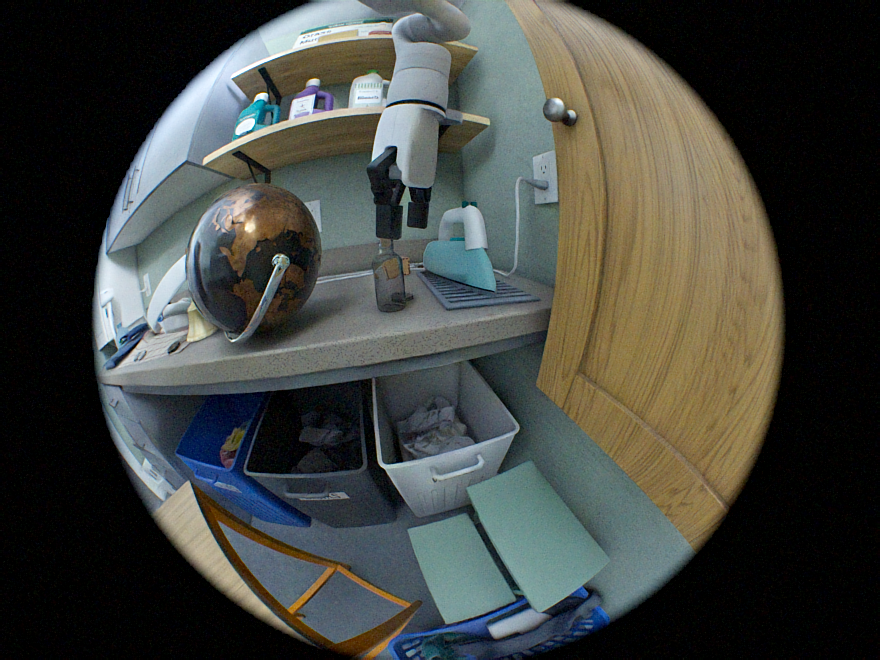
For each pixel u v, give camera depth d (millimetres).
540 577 149
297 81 253
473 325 238
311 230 199
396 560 436
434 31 71
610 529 189
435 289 352
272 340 200
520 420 567
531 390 508
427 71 114
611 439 150
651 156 69
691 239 65
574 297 197
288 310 202
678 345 91
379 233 227
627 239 126
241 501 330
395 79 123
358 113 298
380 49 223
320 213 569
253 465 328
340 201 579
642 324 127
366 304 307
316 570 306
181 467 190
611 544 162
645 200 95
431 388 871
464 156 616
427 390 869
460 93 486
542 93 221
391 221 209
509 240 508
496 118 389
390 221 208
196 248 99
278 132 255
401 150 165
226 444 424
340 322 244
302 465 457
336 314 272
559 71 84
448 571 297
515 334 263
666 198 75
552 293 338
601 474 267
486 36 195
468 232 310
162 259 313
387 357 221
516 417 588
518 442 582
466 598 202
